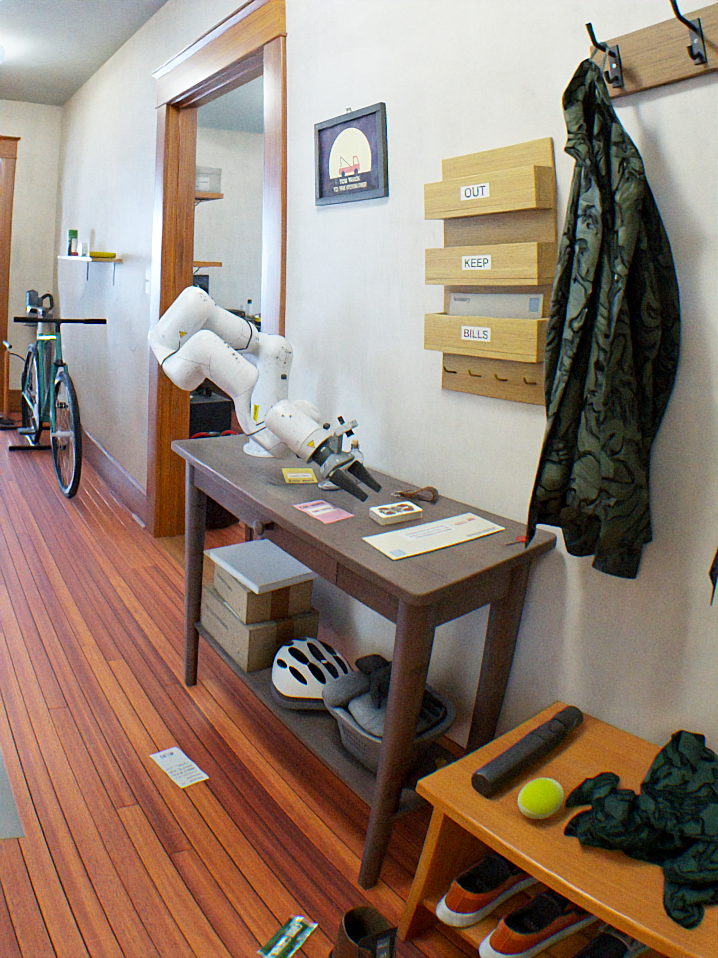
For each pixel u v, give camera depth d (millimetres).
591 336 812
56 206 5218
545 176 1050
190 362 1331
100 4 3223
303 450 1168
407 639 767
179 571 2204
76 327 4218
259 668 1220
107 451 3327
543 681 792
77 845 753
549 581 868
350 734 872
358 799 895
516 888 464
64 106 5331
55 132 5358
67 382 3064
